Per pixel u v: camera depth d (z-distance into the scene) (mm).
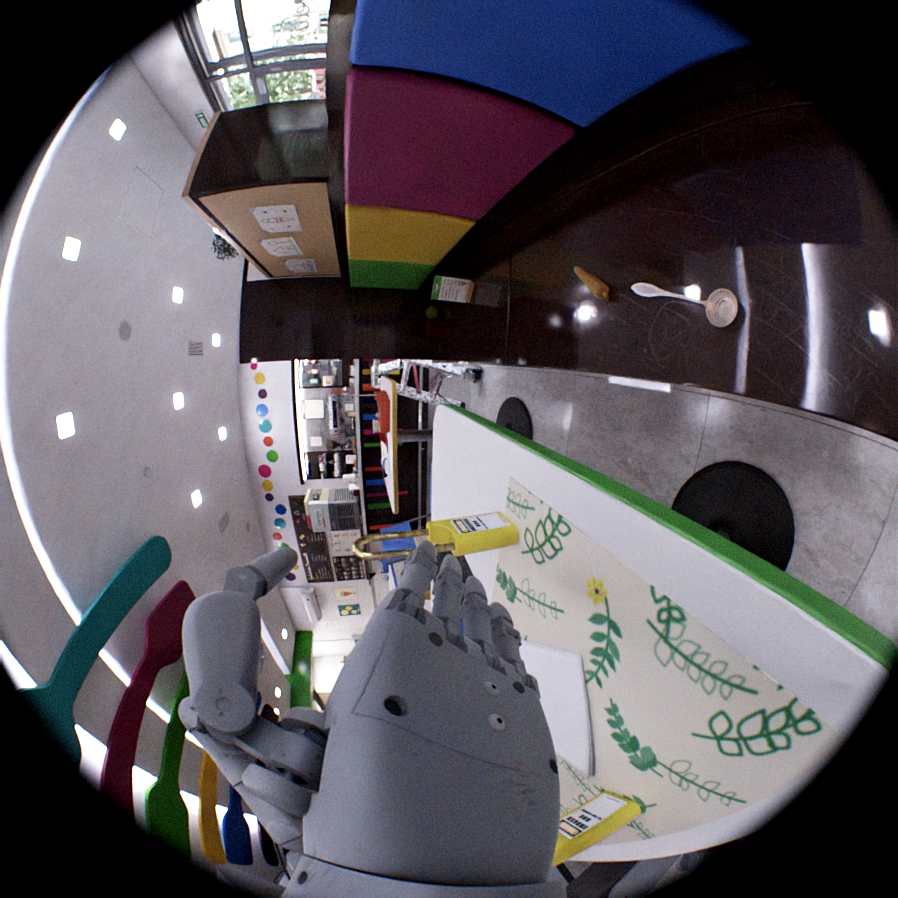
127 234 1021
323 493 3355
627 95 159
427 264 1117
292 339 1448
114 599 890
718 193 190
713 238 231
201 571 2565
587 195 437
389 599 94
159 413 2094
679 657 80
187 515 2524
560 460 194
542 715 67
